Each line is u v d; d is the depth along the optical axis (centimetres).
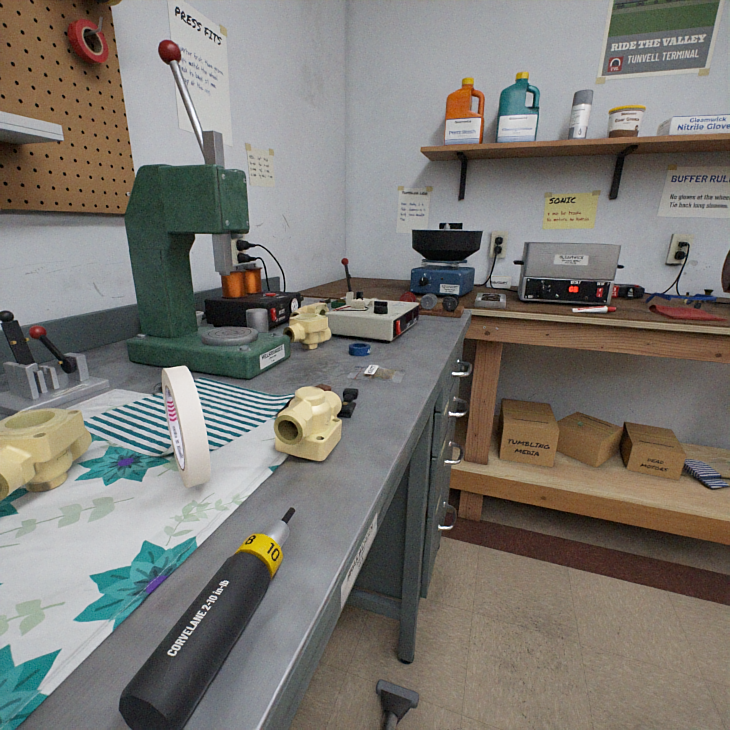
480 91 157.5
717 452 170.1
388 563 108.5
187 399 33.9
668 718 99.6
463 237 140.4
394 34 172.7
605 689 106.0
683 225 159.3
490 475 155.2
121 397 58.4
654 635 120.5
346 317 89.5
